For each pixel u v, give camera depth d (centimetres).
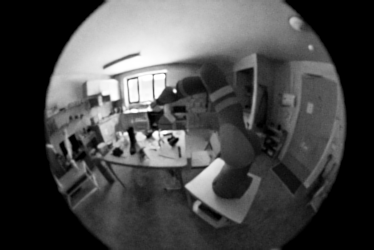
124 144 95.0
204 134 286.2
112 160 63.2
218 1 21.3
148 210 68.2
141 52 126.5
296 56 48.8
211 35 93.2
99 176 84.8
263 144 181.7
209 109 322.9
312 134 57.1
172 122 203.5
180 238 37.3
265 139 182.0
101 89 142.9
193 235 42.6
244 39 84.7
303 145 77.1
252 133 34.4
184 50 154.9
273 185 87.6
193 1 24.2
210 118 336.2
